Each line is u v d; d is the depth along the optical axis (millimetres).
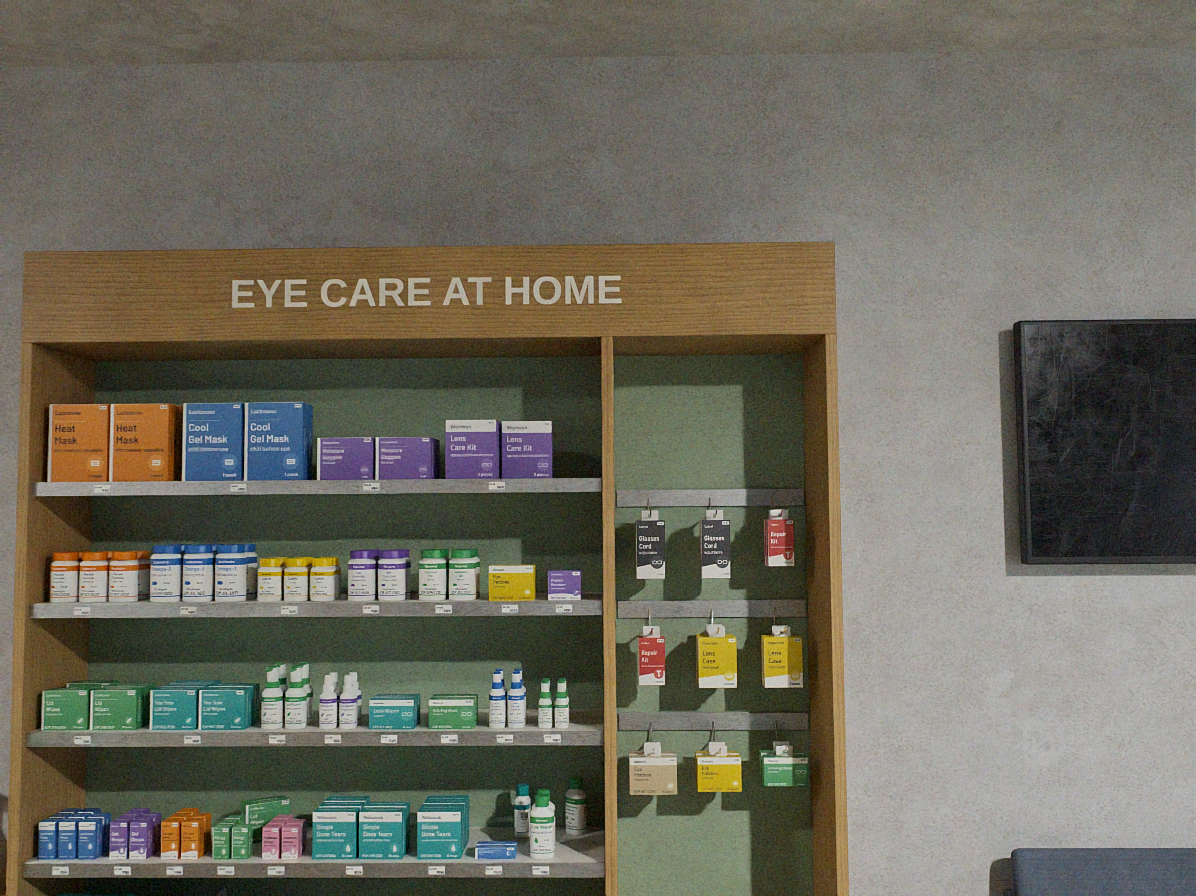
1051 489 2508
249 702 2364
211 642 2587
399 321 2339
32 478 2351
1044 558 2499
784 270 2328
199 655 2586
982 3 2411
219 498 2609
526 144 2667
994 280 2621
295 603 2320
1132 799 2535
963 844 2537
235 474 2364
